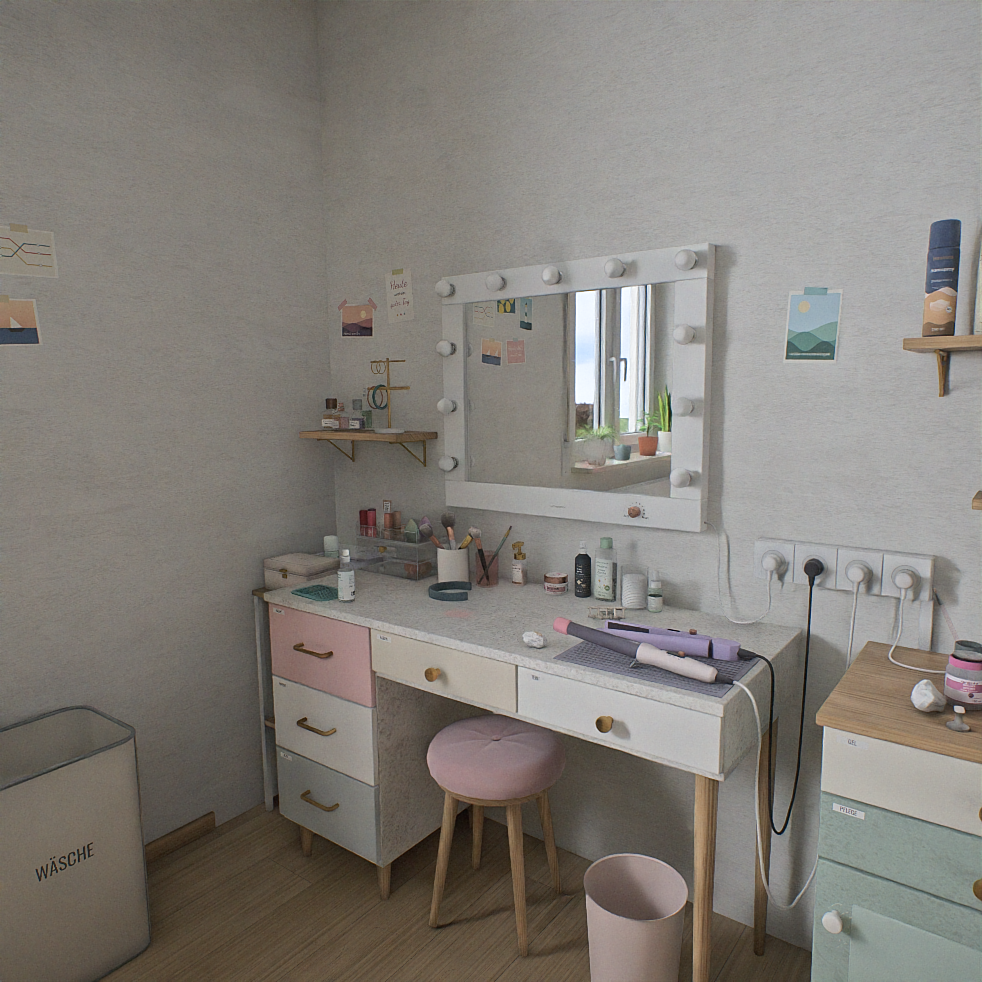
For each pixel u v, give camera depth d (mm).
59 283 1756
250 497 2223
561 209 1860
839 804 1190
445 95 2033
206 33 2005
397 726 1824
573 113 1810
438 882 1755
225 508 2157
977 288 1293
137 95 1870
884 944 1170
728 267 1630
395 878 1966
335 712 1832
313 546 2430
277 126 2205
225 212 2089
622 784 1944
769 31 1527
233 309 2131
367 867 2013
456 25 1985
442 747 1732
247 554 2229
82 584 1848
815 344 1541
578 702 1397
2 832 1453
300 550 2388
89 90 1778
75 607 1839
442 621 1680
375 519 2135
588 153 1799
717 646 1410
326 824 1905
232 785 2245
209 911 1848
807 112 1502
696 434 1670
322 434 2223
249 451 2209
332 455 2467
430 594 1871
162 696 2042
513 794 1622
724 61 1586
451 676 1584
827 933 1225
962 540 1425
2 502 1693
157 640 2018
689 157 1654
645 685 1302
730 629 1603
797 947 1708
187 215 1999
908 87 1394
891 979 1169
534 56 1856
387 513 2091
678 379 1681
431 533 1979
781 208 1552
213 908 1858
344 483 2456
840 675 1587
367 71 2192
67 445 1796
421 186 2119
